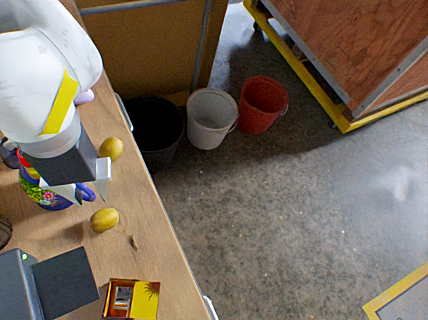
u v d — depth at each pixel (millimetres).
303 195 1790
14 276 450
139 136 1769
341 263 1635
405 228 1812
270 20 2517
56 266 501
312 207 1763
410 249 1752
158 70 1671
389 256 1707
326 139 2025
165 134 1758
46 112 287
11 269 453
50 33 276
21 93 258
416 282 1662
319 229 1706
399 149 2103
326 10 1690
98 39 1332
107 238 594
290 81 2221
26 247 561
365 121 1888
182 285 579
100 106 734
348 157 1987
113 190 642
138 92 1752
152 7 1317
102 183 447
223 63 2182
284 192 1776
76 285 495
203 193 1679
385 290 1609
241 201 1699
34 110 276
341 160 1965
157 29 1430
